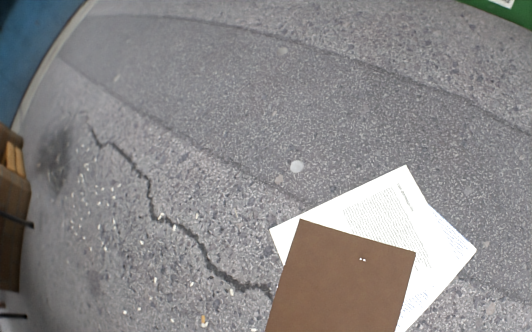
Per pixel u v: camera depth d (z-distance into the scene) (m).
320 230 0.457
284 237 0.453
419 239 0.454
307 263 0.439
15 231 0.339
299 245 0.449
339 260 0.442
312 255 0.443
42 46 0.706
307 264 0.438
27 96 0.681
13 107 0.575
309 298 0.421
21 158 0.480
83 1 0.953
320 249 0.447
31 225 0.400
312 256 0.443
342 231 0.457
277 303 0.417
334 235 0.454
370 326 0.409
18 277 0.323
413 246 0.451
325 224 0.461
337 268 0.438
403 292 0.426
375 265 0.439
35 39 0.567
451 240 0.455
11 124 0.600
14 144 0.449
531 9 0.567
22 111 0.637
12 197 0.320
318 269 0.436
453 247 0.451
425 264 0.441
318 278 0.431
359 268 0.438
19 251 0.358
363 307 0.418
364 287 0.428
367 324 0.410
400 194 0.478
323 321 0.408
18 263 0.340
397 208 0.471
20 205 0.380
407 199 0.476
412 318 0.414
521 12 0.592
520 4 0.571
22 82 0.607
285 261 0.440
